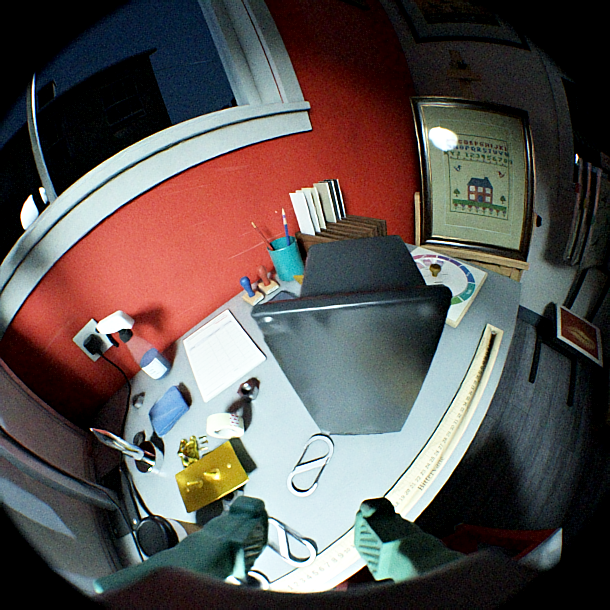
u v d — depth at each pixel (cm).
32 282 20.8
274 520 19.0
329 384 16.0
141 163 29.7
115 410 38.5
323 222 57.2
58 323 28.8
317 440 26.7
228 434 28.6
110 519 16.7
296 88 39.8
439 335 11.0
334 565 13.0
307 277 16.6
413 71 58.0
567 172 30.7
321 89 45.1
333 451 25.0
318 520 18.4
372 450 23.6
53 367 29.0
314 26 27.8
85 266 30.7
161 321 48.0
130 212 33.8
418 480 18.5
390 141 73.3
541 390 66.7
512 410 70.0
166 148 31.5
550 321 80.0
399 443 23.1
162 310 47.3
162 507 21.0
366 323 11.0
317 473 23.2
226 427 26.6
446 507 53.9
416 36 34.6
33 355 24.0
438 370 28.5
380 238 18.6
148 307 44.6
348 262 16.8
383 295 10.1
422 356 12.5
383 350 12.4
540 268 75.0
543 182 48.1
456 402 23.6
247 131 40.3
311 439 26.5
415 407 25.9
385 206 88.0
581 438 30.8
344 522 17.5
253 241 56.7
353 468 22.6
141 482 24.5
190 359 44.1
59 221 22.1
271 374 36.9
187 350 46.6
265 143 45.8
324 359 13.7
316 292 15.1
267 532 6.9
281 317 11.4
